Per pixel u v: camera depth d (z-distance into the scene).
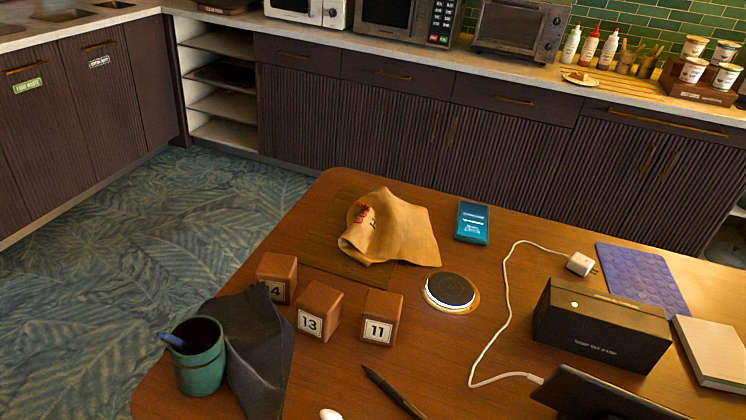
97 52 2.208
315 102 2.520
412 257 0.924
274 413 0.632
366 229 0.950
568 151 2.199
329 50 2.330
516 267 0.951
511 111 2.186
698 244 2.224
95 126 2.318
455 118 2.255
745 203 2.120
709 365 0.761
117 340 1.757
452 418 0.657
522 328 0.813
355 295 0.841
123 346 1.737
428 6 2.144
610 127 2.074
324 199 1.091
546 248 1.015
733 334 0.823
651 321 0.729
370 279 0.875
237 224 2.421
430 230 1.020
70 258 2.095
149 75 2.575
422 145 2.441
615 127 2.067
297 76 2.470
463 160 2.408
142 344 1.753
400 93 2.329
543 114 2.143
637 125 2.031
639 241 2.319
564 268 0.963
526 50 2.140
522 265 0.958
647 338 0.710
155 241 2.248
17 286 1.928
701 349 0.788
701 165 2.032
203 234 2.327
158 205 2.492
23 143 1.973
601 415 0.580
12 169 1.957
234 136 2.993
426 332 0.784
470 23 2.578
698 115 1.891
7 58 1.813
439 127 2.354
